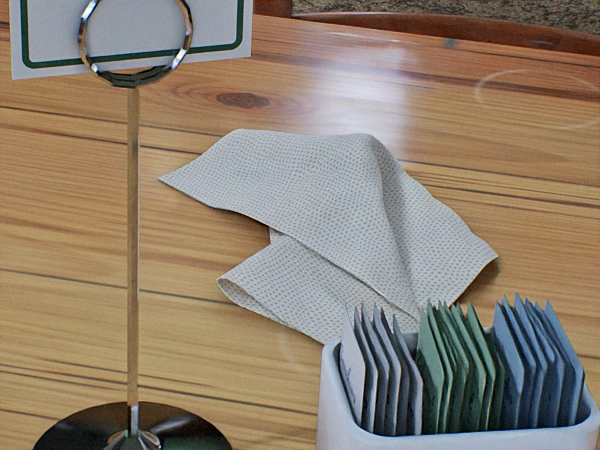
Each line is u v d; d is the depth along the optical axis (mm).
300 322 650
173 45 494
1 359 624
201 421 589
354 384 522
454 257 692
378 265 675
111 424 580
